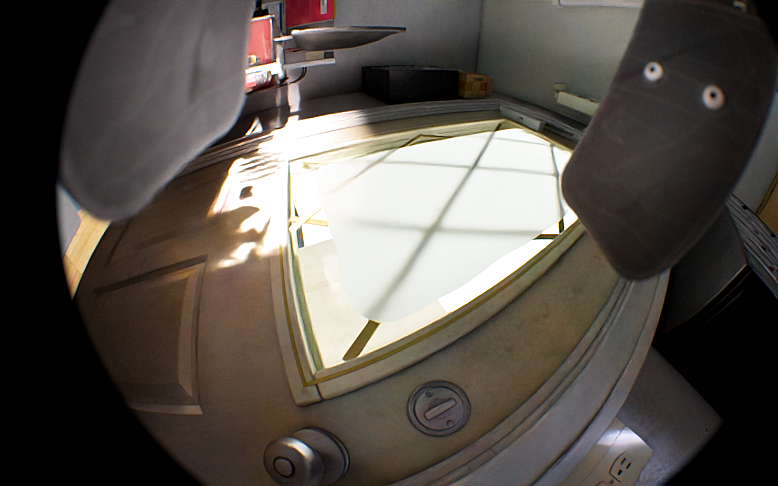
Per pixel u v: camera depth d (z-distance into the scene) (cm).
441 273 29.6
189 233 28.4
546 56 111.8
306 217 37.7
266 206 37.9
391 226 36.6
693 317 9.4
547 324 22.4
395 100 96.3
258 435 7.6
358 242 32.6
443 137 75.8
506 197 45.4
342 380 15.3
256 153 58.9
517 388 16.0
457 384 16.9
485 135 77.2
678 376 8.5
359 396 15.0
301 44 49.9
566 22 89.7
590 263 30.3
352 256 30.1
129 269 13.6
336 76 117.0
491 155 63.2
